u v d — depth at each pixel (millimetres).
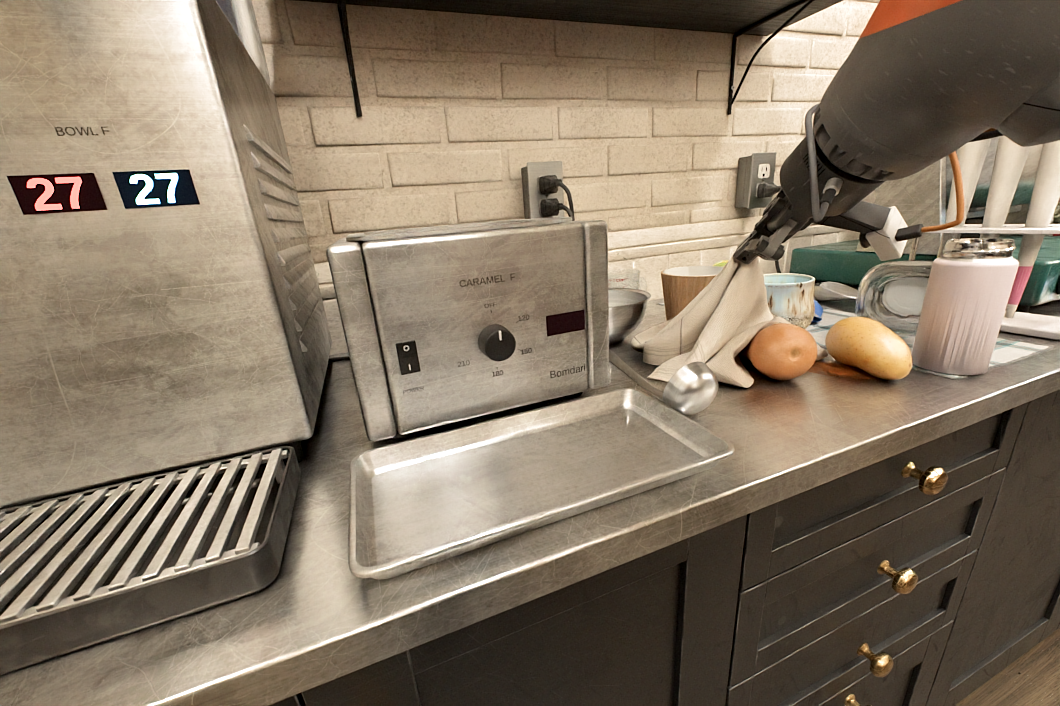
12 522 297
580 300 438
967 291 445
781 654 500
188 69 286
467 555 277
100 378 315
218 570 246
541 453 384
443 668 326
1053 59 208
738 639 455
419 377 399
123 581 236
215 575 246
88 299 300
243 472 366
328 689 283
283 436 374
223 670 216
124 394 323
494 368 424
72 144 276
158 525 280
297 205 564
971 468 547
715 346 498
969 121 259
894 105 274
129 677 217
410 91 683
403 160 705
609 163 840
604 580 353
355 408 516
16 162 269
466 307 396
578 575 282
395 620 239
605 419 436
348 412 507
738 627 448
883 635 612
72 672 222
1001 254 429
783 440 376
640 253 917
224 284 327
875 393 447
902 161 301
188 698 208
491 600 261
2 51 254
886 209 390
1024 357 502
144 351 320
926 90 254
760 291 535
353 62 614
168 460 346
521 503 320
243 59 403
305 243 592
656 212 914
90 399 317
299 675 227
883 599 560
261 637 232
